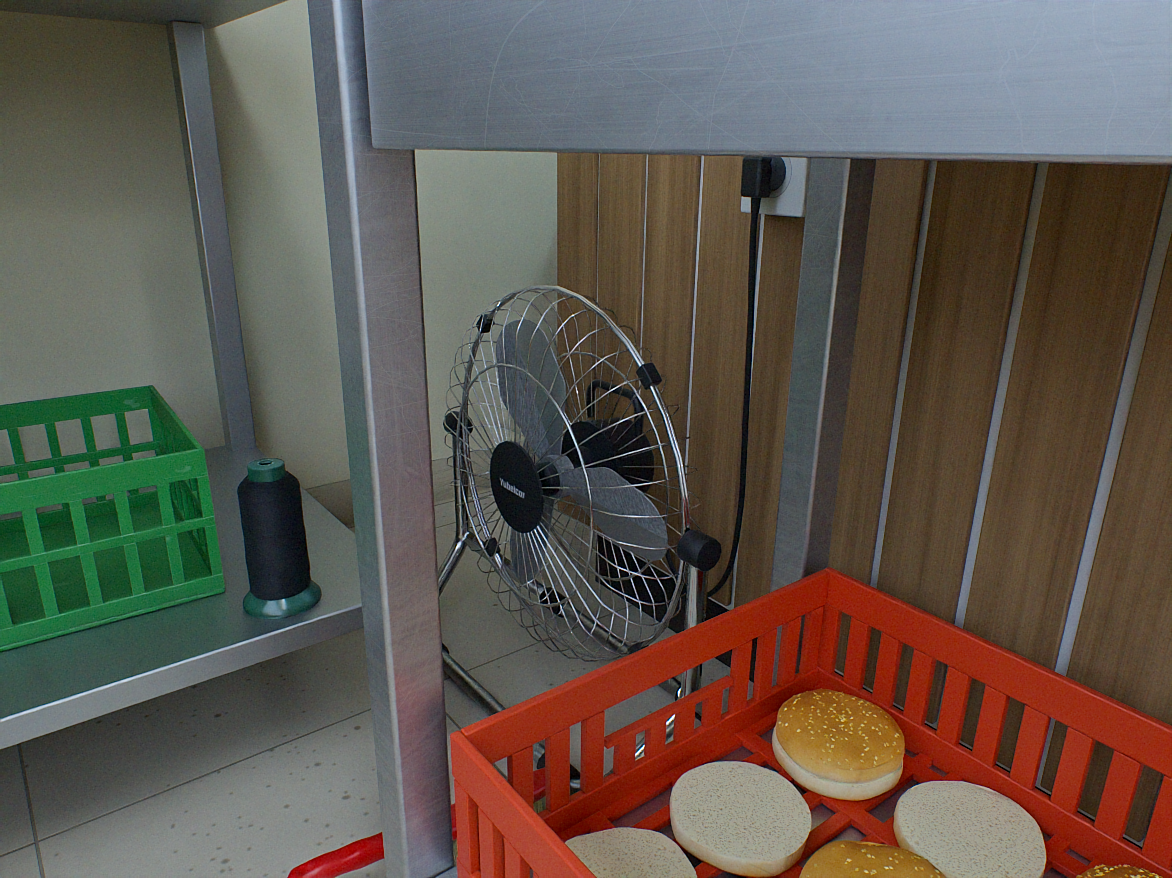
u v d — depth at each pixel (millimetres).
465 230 1604
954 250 766
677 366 1094
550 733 604
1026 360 733
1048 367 720
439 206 1558
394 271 465
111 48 1189
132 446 1106
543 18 297
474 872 577
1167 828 580
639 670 646
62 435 1284
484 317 1115
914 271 812
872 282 840
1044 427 732
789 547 807
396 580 521
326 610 899
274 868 859
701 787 660
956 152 189
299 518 882
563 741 615
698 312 1044
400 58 385
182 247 1314
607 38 272
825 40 209
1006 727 818
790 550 807
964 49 183
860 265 722
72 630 850
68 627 847
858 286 728
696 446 1095
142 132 1240
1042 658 775
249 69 1303
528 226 1687
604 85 278
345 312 476
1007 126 179
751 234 865
